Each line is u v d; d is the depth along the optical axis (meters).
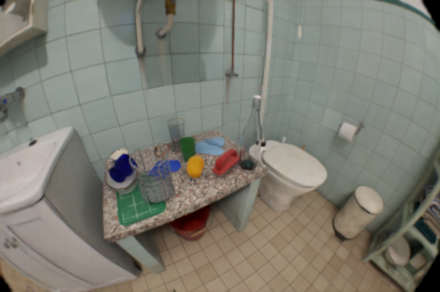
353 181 0.882
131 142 0.736
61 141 0.400
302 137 1.242
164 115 0.773
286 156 0.974
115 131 0.666
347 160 0.909
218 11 0.637
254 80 0.979
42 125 0.442
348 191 0.928
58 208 0.272
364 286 0.423
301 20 0.879
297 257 0.750
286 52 1.015
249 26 0.764
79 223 0.350
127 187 0.475
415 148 0.435
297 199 1.167
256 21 0.767
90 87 0.517
